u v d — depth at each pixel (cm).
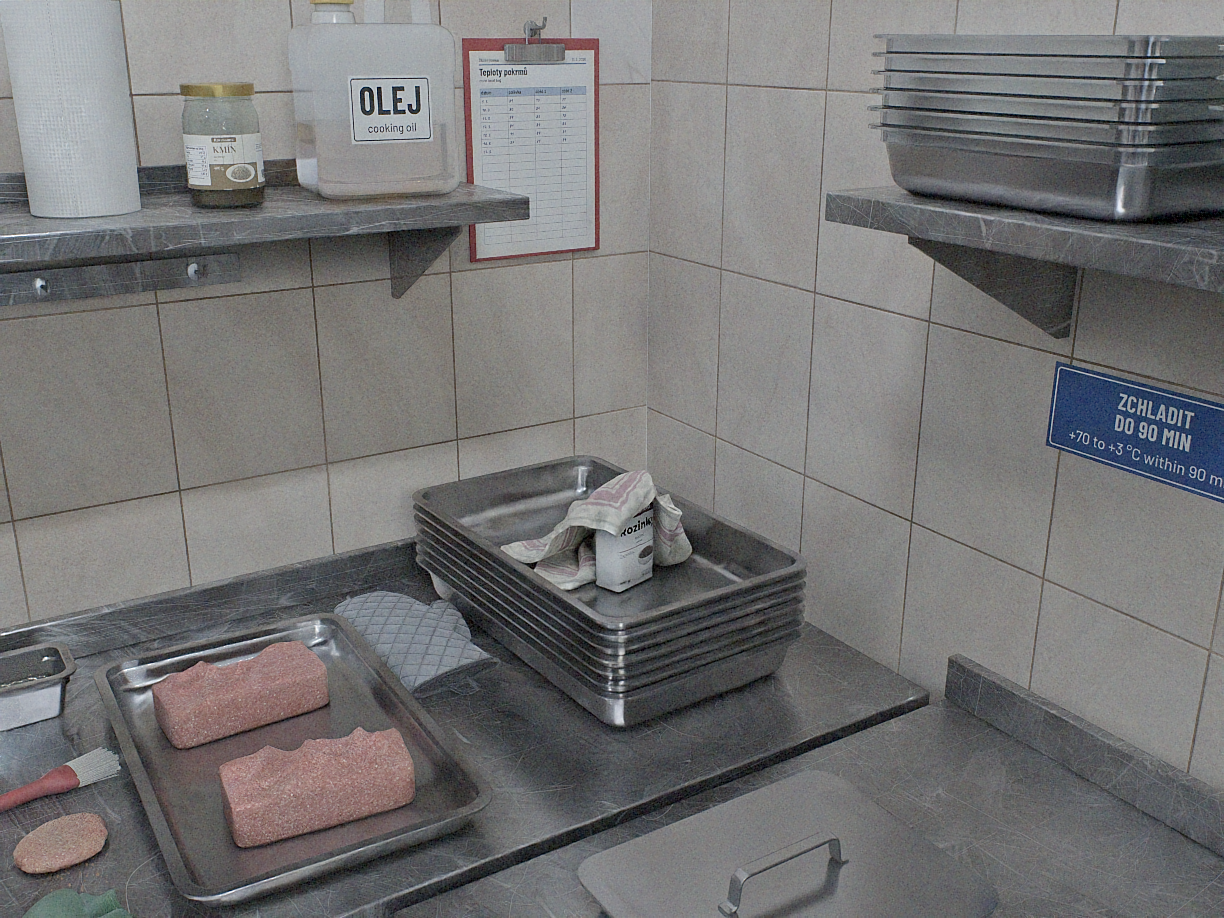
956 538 156.8
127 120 139.7
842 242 164.7
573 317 199.5
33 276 153.9
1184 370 125.9
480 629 174.4
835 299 167.9
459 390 191.8
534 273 193.2
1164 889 121.8
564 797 136.2
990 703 150.0
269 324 172.5
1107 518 137.0
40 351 157.3
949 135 109.7
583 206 193.6
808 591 184.0
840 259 165.6
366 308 179.7
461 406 192.8
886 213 116.0
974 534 154.1
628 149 196.1
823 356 171.9
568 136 188.7
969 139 109.4
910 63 113.4
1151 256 93.7
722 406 194.0
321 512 184.9
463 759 136.0
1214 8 116.6
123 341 162.5
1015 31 135.8
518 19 179.8
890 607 169.5
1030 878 123.3
